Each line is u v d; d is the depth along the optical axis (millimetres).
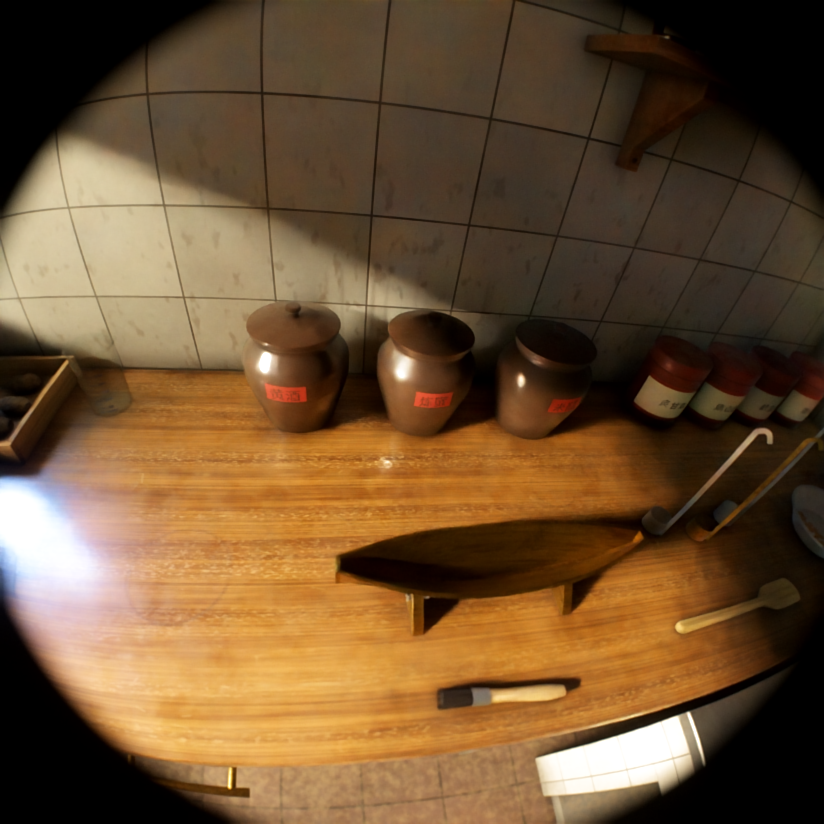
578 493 624
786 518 634
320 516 535
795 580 537
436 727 370
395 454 635
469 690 387
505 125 515
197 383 697
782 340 848
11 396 565
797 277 729
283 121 481
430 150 528
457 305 700
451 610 464
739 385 718
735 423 828
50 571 415
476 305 705
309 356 543
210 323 666
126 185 500
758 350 786
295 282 637
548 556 480
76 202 500
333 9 401
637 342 805
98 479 522
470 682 406
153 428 606
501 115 505
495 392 686
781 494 678
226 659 389
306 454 611
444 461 638
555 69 470
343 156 521
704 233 650
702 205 614
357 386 749
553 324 648
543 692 391
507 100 493
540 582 428
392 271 644
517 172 560
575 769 773
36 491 488
